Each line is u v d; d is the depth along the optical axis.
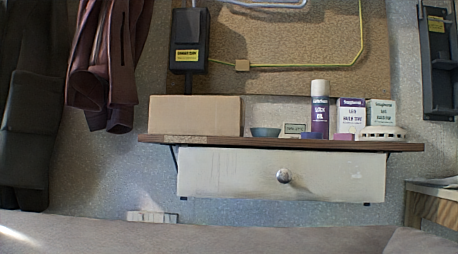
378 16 1.012
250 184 0.783
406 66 1.018
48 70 1.043
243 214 1.055
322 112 0.953
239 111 0.792
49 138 1.032
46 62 1.038
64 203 1.111
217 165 0.791
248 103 1.062
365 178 0.759
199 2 1.066
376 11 1.012
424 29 0.973
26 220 0.443
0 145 0.874
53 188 1.116
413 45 1.016
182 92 1.063
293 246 0.427
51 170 1.118
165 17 1.093
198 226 0.464
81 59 0.869
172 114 0.812
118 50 0.900
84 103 1.002
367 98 1.011
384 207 1.015
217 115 0.799
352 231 0.458
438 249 0.341
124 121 0.969
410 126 1.013
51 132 1.020
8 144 0.886
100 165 1.101
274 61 1.040
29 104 0.945
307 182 0.771
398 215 1.010
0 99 0.908
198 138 0.790
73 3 1.127
